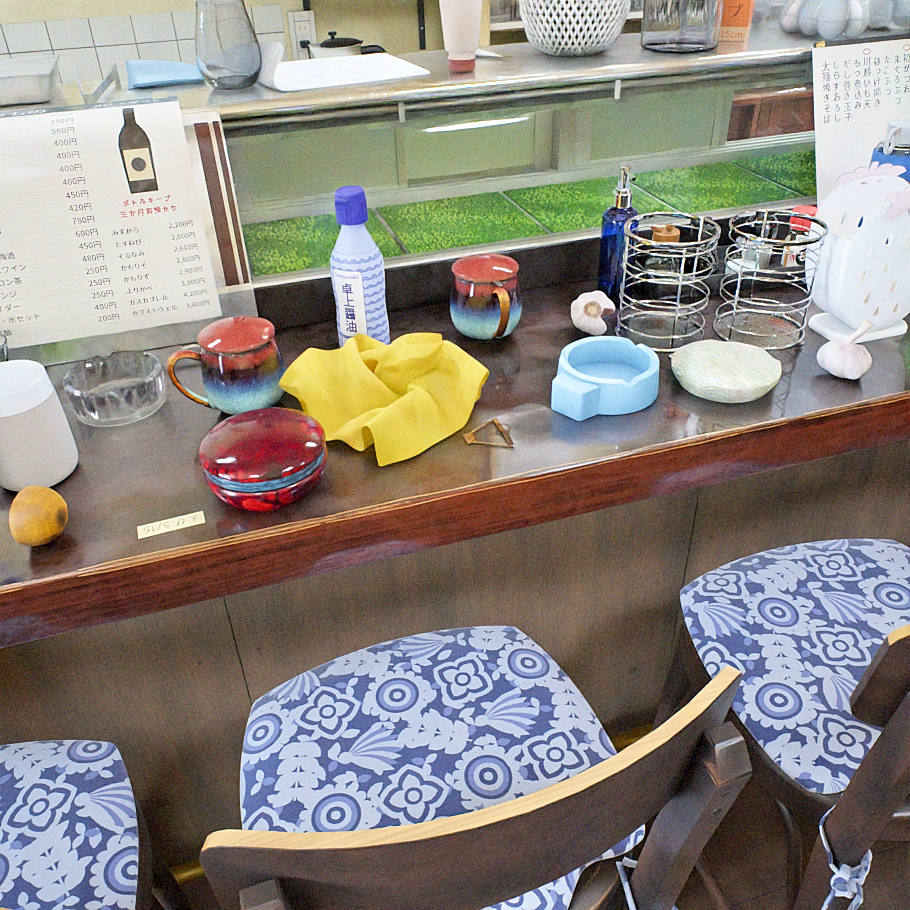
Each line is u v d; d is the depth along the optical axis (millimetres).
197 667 1140
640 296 1194
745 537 1344
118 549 770
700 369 960
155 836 1306
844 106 1256
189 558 773
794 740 910
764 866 1459
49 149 992
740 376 939
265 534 785
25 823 856
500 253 1184
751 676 982
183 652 1118
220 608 1096
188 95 1103
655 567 1317
